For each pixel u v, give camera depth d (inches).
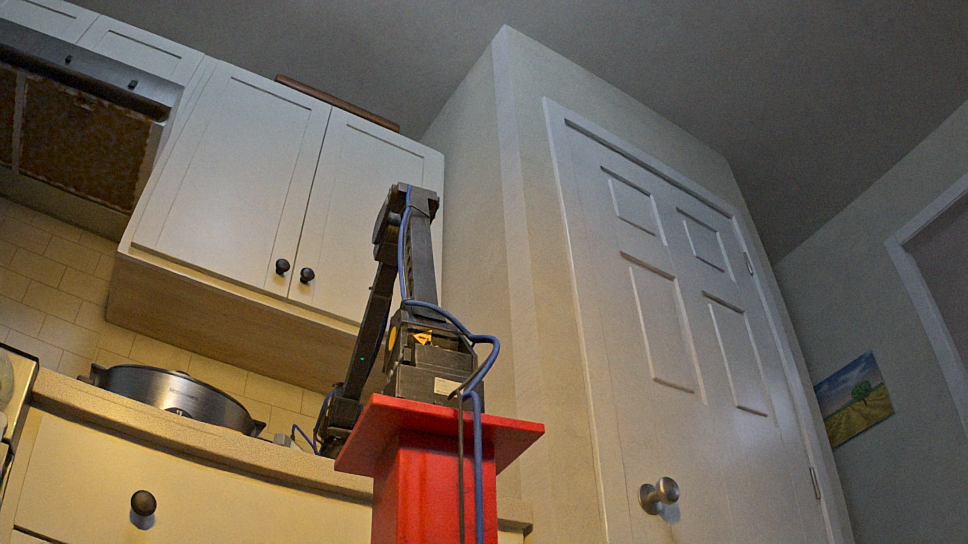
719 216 80.24
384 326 48.40
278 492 31.88
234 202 56.37
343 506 33.51
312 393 63.58
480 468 21.01
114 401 29.00
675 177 77.50
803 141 92.84
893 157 94.57
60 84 45.06
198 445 30.47
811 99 86.52
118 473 27.35
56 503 24.48
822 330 101.17
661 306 59.69
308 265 56.76
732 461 51.87
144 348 55.54
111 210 56.24
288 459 32.98
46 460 25.33
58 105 46.56
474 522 22.78
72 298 53.51
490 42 80.66
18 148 49.18
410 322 29.50
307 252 57.54
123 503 26.63
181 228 51.47
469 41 80.47
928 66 79.75
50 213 55.97
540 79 73.90
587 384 46.76
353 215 63.92
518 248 54.81
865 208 99.88
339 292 57.39
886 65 80.57
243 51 79.58
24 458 25.25
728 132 91.98
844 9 74.17
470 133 74.98
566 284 53.10
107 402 28.73
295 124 66.91
